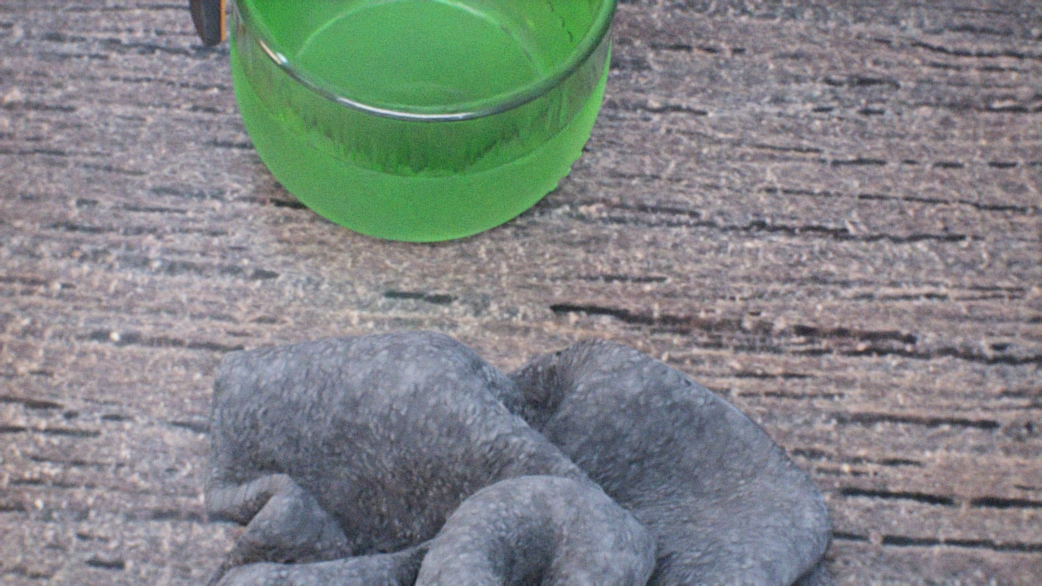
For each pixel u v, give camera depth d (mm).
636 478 504
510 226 545
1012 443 525
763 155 559
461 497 483
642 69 569
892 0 585
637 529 459
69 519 501
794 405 526
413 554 474
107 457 509
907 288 543
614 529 452
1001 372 534
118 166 546
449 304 533
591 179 552
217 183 545
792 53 574
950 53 578
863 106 568
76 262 532
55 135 549
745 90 568
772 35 577
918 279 545
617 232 546
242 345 525
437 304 533
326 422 482
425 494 486
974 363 535
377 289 534
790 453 520
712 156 558
